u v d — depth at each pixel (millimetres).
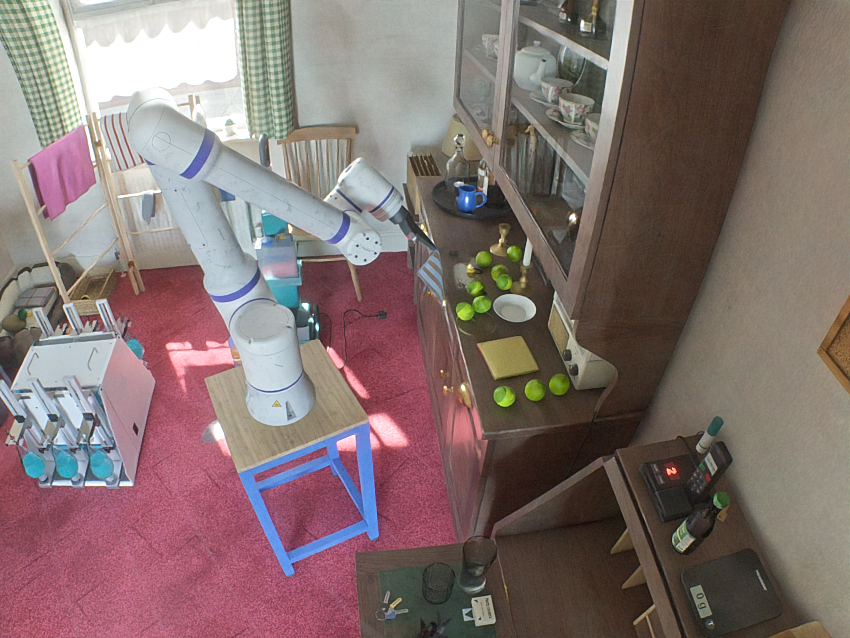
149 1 2230
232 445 1319
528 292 1648
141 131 865
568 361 1373
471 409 1469
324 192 3056
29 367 1847
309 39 2453
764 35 675
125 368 2073
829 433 684
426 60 2613
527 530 1149
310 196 1181
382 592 1036
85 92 2476
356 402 1453
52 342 2017
